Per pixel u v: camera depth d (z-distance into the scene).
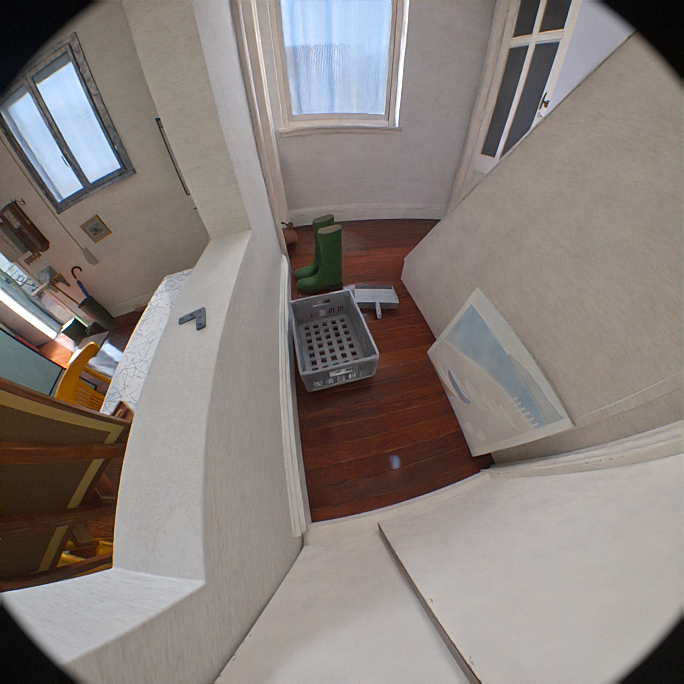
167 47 0.143
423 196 1.728
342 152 1.311
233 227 0.535
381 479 0.620
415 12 0.504
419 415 0.749
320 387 0.796
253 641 0.117
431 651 0.087
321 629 0.139
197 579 0.125
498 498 0.353
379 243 1.530
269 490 0.363
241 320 0.411
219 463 0.230
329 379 0.830
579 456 0.276
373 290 1.169
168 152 0.902
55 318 1.751
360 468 0.643
